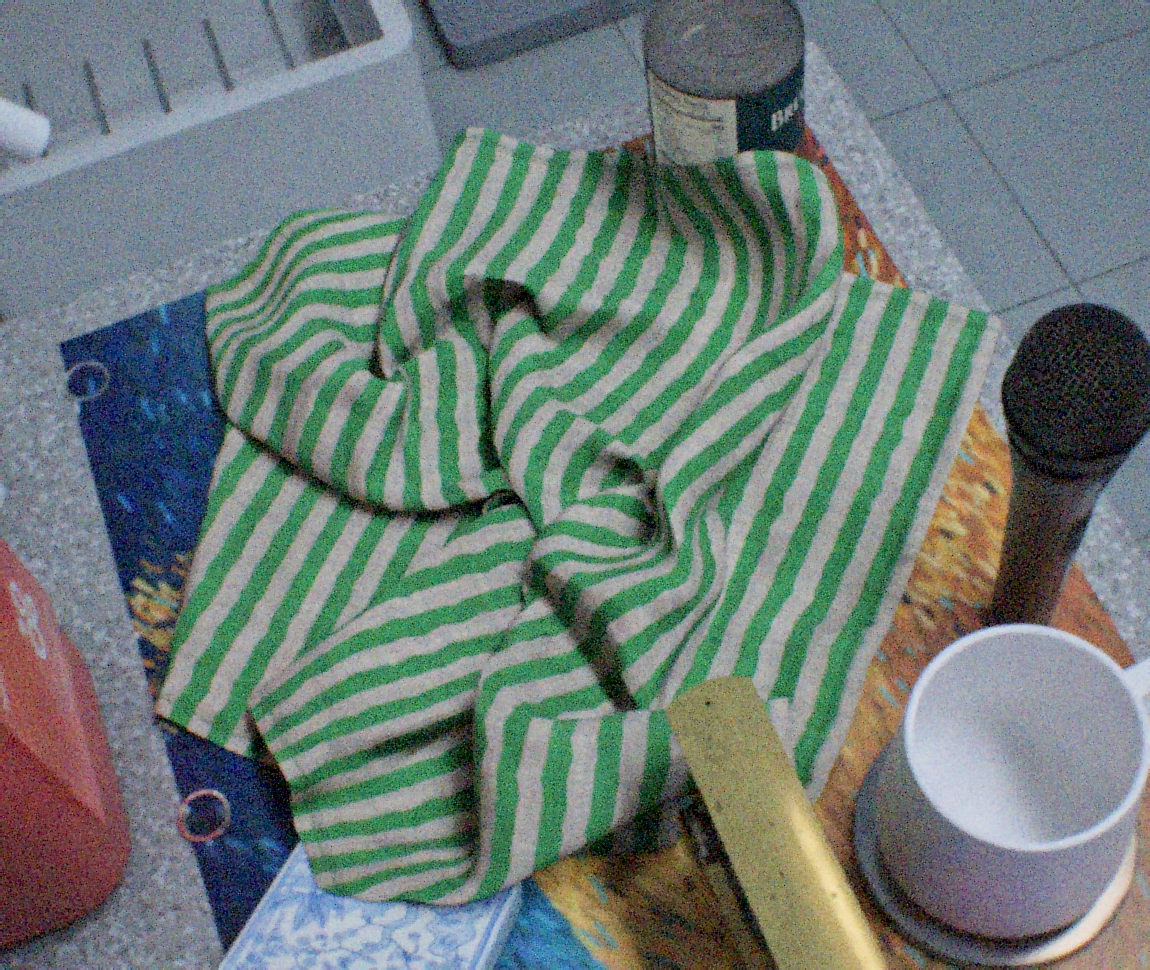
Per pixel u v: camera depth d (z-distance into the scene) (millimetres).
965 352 733
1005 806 615
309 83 1653
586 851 634
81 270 1744
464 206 781
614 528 683
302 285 747
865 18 2065
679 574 641
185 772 668
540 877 634
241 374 730
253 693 680
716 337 747
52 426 760
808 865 520
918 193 1920
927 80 2006
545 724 610
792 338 690
